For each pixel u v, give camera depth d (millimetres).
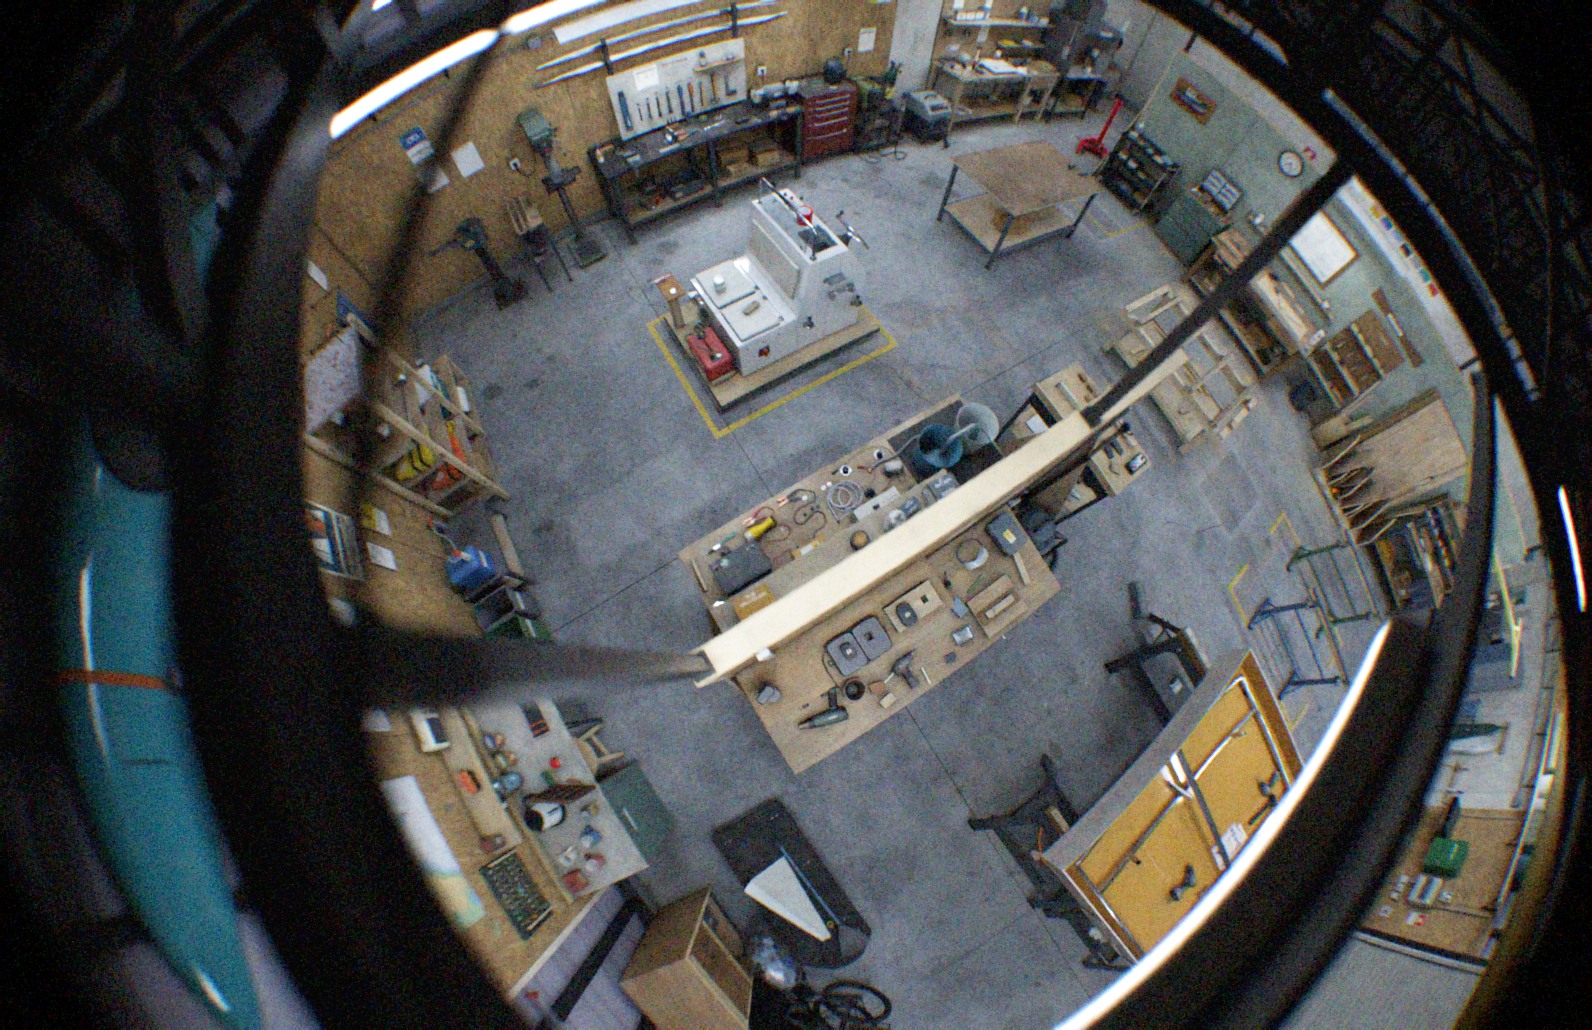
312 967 84
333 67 339
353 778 90
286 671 142
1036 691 3332
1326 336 3433
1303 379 4003
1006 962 2751
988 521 2722
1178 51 2921
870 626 2188
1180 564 3595
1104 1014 203
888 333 4086
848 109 4119
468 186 3221
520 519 3609
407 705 243
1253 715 2437
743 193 4559
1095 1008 220
